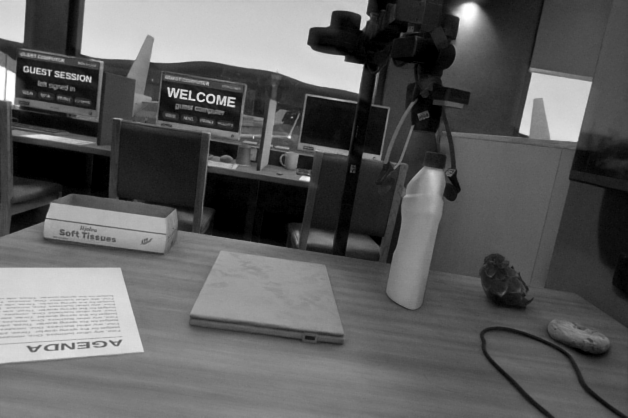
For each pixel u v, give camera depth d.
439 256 2.621
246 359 0.597
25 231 0.950
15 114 2.899
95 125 2.900
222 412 0.486
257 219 2.992
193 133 2.126
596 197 1.124
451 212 2.532
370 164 2.124
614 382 0.697
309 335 0.668
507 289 0.927
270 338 0.663
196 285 0.811
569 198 1.238
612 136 0.992
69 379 0.500
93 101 2.812
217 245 1.063
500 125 2.971
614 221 1.045
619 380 0.706
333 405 0.529
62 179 3.042
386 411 0.533
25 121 2.904
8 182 2.199
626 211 1.011
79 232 0.915
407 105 0.935
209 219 2.457
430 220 0.829
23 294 0.672
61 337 0.576
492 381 0.641
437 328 0.792
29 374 0.498
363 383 0.584
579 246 1.160
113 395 0.485
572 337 0.781
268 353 0.620
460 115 2.966
